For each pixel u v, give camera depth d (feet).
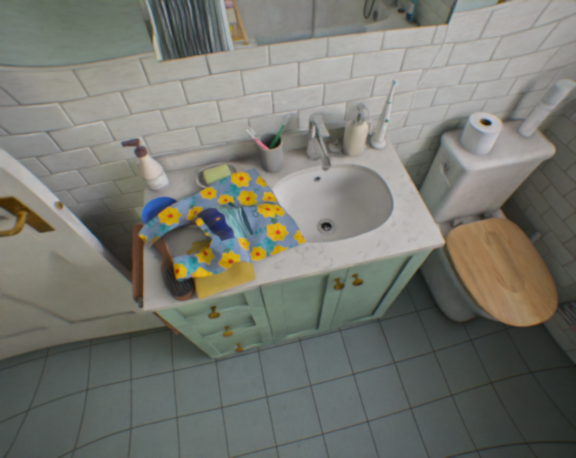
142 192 3.664
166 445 4.411
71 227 2.762
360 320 4.911
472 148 3.687
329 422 4.564
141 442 4.432
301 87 3.023
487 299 3.981
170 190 3.282
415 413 4.601
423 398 4.706
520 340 5.116
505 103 3.826
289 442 4.433
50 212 2.550
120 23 2.224
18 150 2.837
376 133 3.447
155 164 3.058
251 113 3.123
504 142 3.842
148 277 2.785
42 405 4.719
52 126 2.718
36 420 4.641
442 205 4.347
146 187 3.305
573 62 3.567
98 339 5.184
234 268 2.745
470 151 3.729
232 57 2.626
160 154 3.279
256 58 2.684
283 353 5.076
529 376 4.843
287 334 4.685
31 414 4.681
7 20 2.153
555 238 4.716
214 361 5.023
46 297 3.811
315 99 3.165
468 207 4.517
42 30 2.189
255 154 3.493
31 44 2.243
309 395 4.758
